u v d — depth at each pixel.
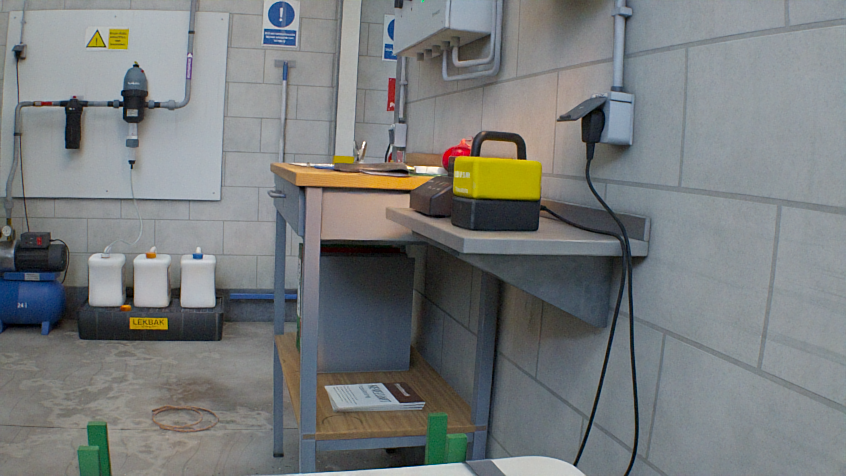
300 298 2.007
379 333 1.887
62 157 3.657
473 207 0.991
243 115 3.911
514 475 0.772
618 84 1.039
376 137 4.128
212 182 3.903
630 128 1.027
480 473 0.759
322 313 1.836
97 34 3.602
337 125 3.860
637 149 1.020
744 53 0.777
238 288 4.047
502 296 1.529
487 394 1.542
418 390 1.766
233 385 2.964
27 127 3.576
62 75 3.588
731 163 0.810
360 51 4.028
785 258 0.717
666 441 0.926
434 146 2.043
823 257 0.659
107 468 0.759
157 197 3.833
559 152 1.272
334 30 3.970
